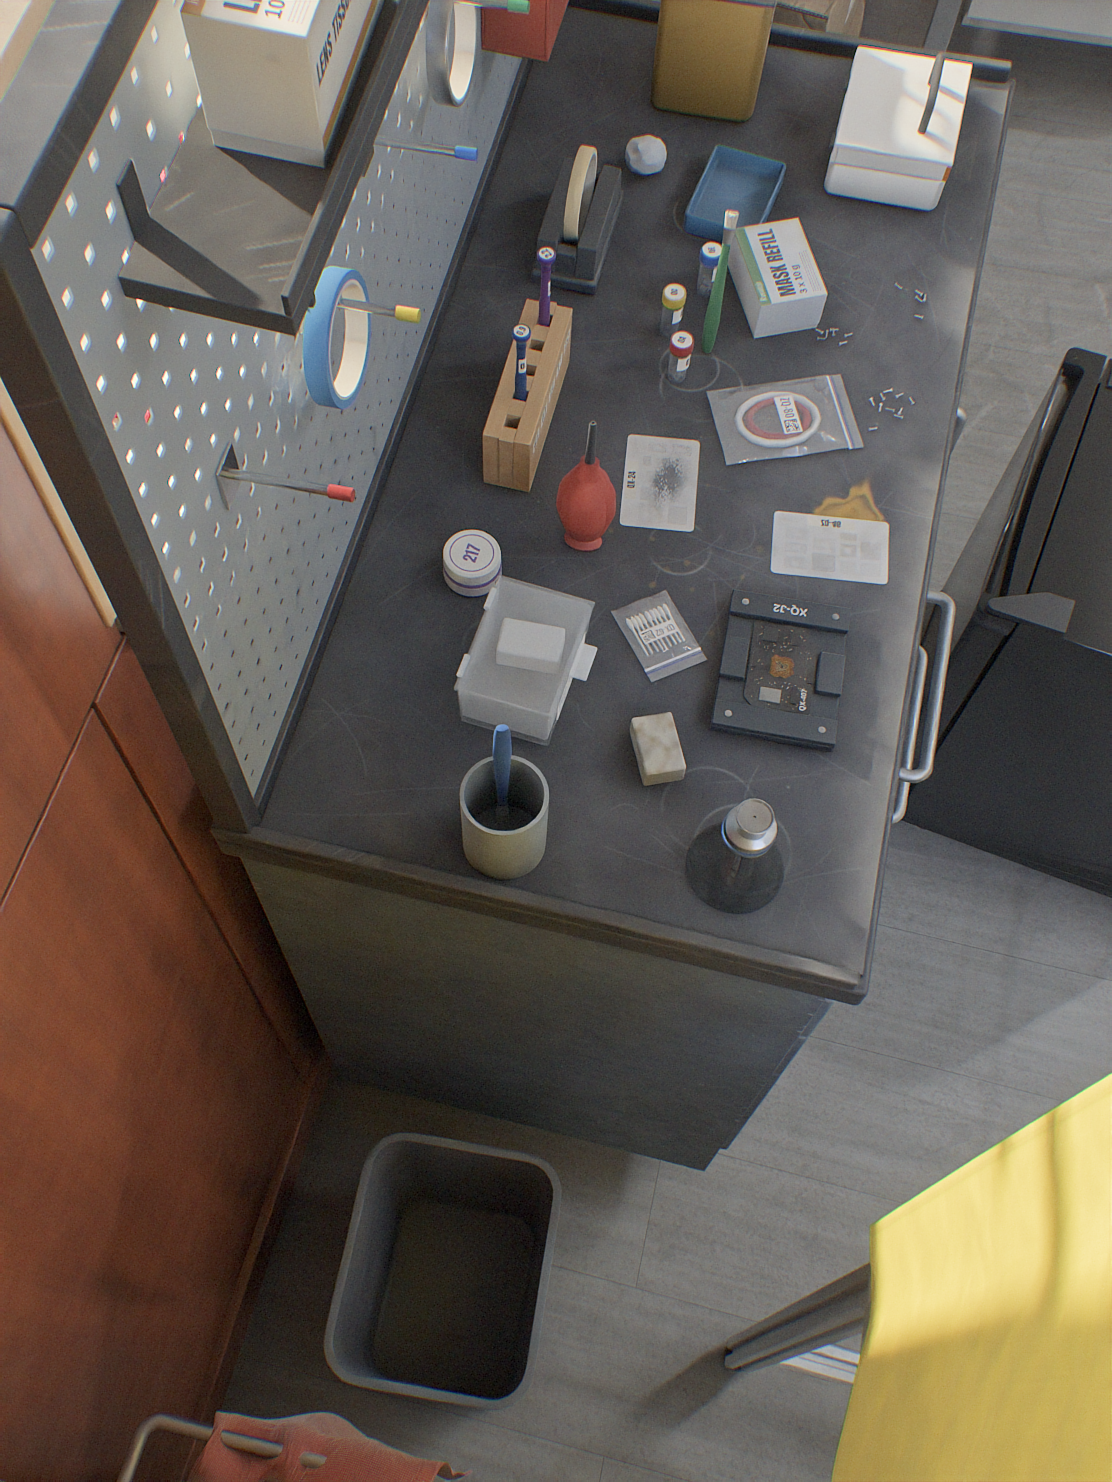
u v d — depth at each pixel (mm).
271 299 632
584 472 1064
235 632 898
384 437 1162
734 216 1110
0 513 690
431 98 1083
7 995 825
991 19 2430
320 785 1048
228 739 915
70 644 796
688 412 1215
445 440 1194
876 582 1142
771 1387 1677
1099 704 1583
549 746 1069
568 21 1420
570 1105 1536
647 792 1054
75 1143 995
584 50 1403
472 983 1216
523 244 1293
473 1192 1668
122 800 924
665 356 1241
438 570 1136
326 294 864
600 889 1018
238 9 614
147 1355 1321
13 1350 981
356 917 1129
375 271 1032
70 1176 1002
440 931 1110
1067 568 1551
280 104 641
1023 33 2460
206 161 667
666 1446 1647
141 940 1024
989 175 1344
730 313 1265
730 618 1113
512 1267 1720
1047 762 1719
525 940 1080
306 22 613
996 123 1373
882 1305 919
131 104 618
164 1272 1307
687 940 990
